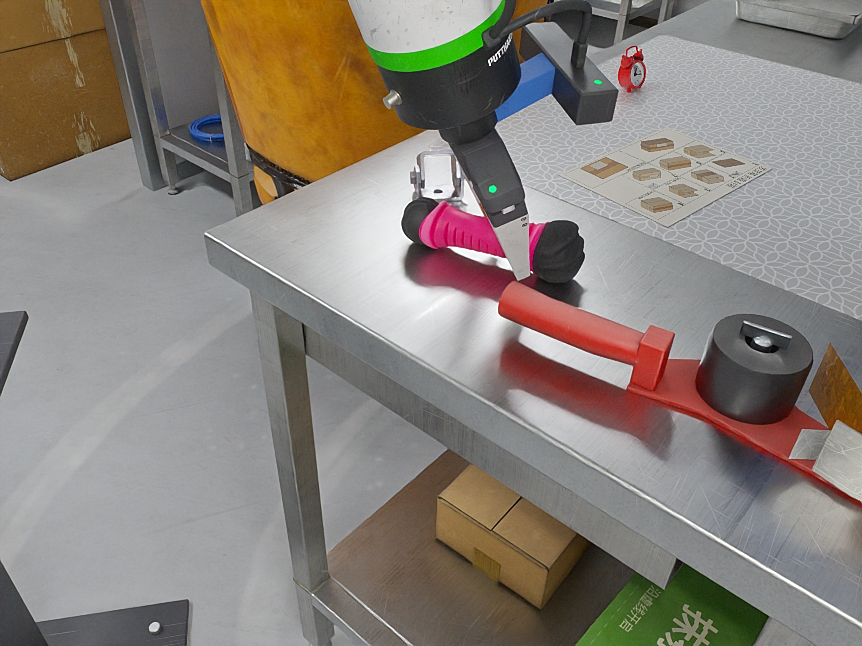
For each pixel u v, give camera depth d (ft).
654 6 11.691
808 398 1.901
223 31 4.427
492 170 1.865
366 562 3.768
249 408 5.517
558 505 2.220
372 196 2.669
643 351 1.835
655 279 2.301
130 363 5.875
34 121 8.056
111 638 4.073
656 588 3.133
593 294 2.233
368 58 4.101
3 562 4.471
